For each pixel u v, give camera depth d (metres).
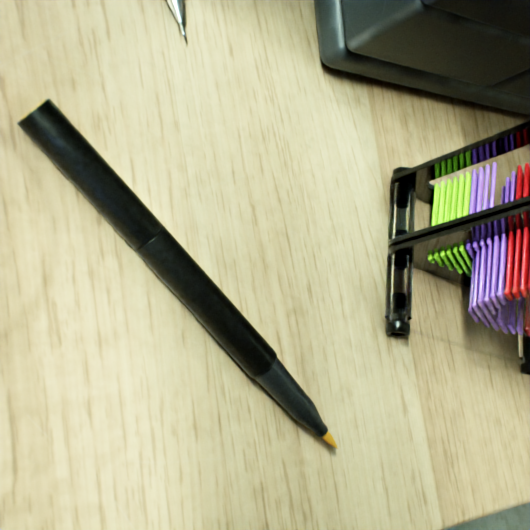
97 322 0.264
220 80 0.315
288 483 0.297
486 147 0.320
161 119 0.295
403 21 0.309
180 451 0.273
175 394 0.276
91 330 0.262
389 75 0.354
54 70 0.273
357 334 0.332
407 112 0.378
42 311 0.254
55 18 0.277
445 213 0.342
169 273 0.273
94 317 0.264
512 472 0.372
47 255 0.259
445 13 0.309
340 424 0.317
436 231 0.328
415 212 0.368
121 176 0.280
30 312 0.252
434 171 0.343
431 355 0.356
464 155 0.328
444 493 0.344
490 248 0.323
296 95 0.337
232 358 0.293
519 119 0.431
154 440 0.268
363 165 0.353
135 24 0.296
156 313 0.278
